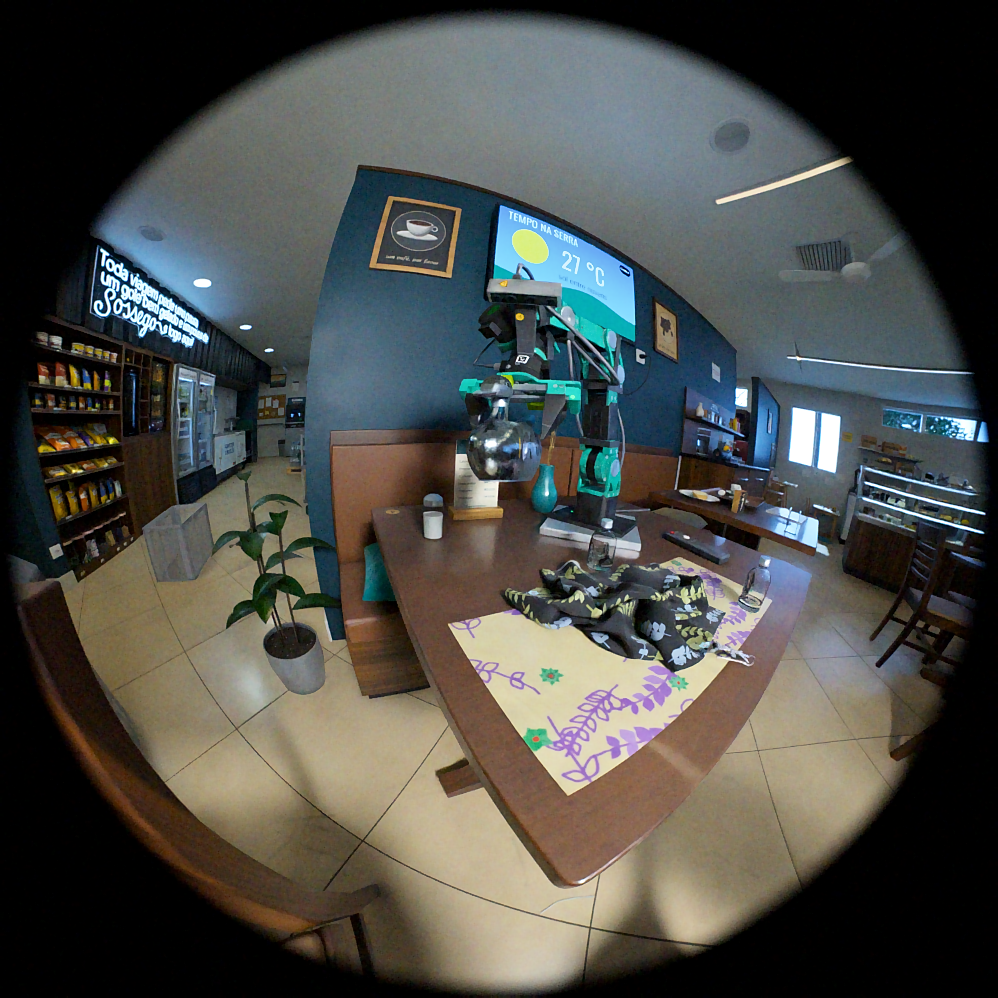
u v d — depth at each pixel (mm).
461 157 940
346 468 967
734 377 2461
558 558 515
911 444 1529
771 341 2498
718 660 242
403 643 865
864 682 541
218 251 1187
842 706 503
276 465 5830
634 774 137
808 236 675
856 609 1113
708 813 387
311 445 978
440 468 1134
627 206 1250
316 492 1029
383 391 1057
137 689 424
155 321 1250
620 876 282
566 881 65
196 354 2396
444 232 935
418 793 566
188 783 279
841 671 681
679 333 1805
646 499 1804
